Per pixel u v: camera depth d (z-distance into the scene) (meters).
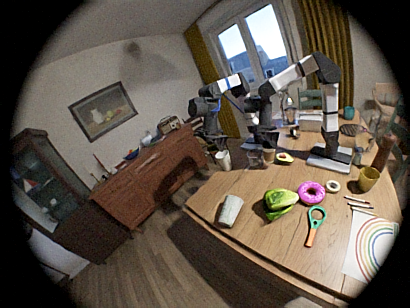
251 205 0.471
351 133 0.486
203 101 0.424
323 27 0.667
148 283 0.838
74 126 1.045
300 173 0.486
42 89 0.700
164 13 1.051
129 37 1.202
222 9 1.120
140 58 1.427
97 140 1.270
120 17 0.788
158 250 1.153
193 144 1.792
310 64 0.290
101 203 1.028
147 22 1.086
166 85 1.808
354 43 0.626
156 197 1.486
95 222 1.023
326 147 0.443
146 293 0.753
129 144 1.579
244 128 2.529
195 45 1.757
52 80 0.755
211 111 0.439
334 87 0.290
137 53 1.377
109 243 1.124
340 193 0.323
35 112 0.696
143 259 1.088
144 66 1.500
